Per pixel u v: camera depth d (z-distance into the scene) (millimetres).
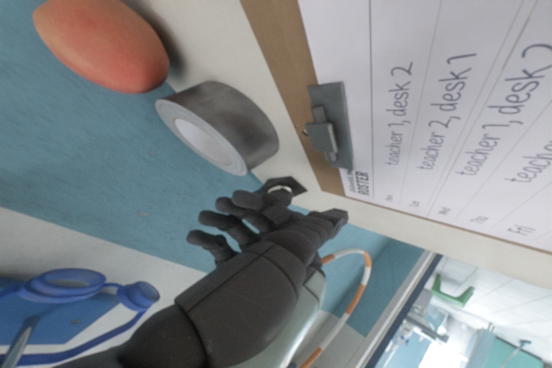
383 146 125
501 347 3119
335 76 102
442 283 2511
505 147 86
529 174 91
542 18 54
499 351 3093
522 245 133
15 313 204
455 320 3876
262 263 60
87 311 247
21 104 173
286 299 55
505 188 103
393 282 1022
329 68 100
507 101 73
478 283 1927
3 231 194
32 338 221
